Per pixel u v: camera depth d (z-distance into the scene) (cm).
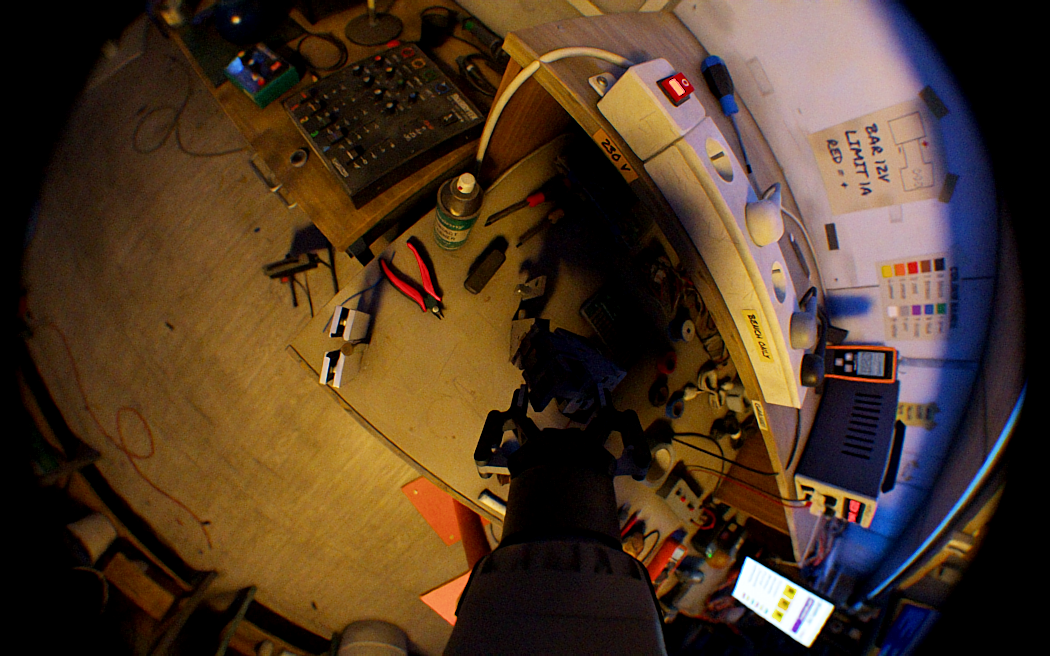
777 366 21.9
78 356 47.4
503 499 46.3
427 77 35.9
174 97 61.5
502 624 7.4
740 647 142.2
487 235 45.3
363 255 48.8
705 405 65.8
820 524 52.9
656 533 61.2
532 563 9.8
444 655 7.3
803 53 16.6
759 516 54.4
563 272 50.2
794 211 32.2
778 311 19.1
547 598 8.1
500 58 42.7
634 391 56.3
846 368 29.6
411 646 108.3
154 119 58.4
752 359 24.2
